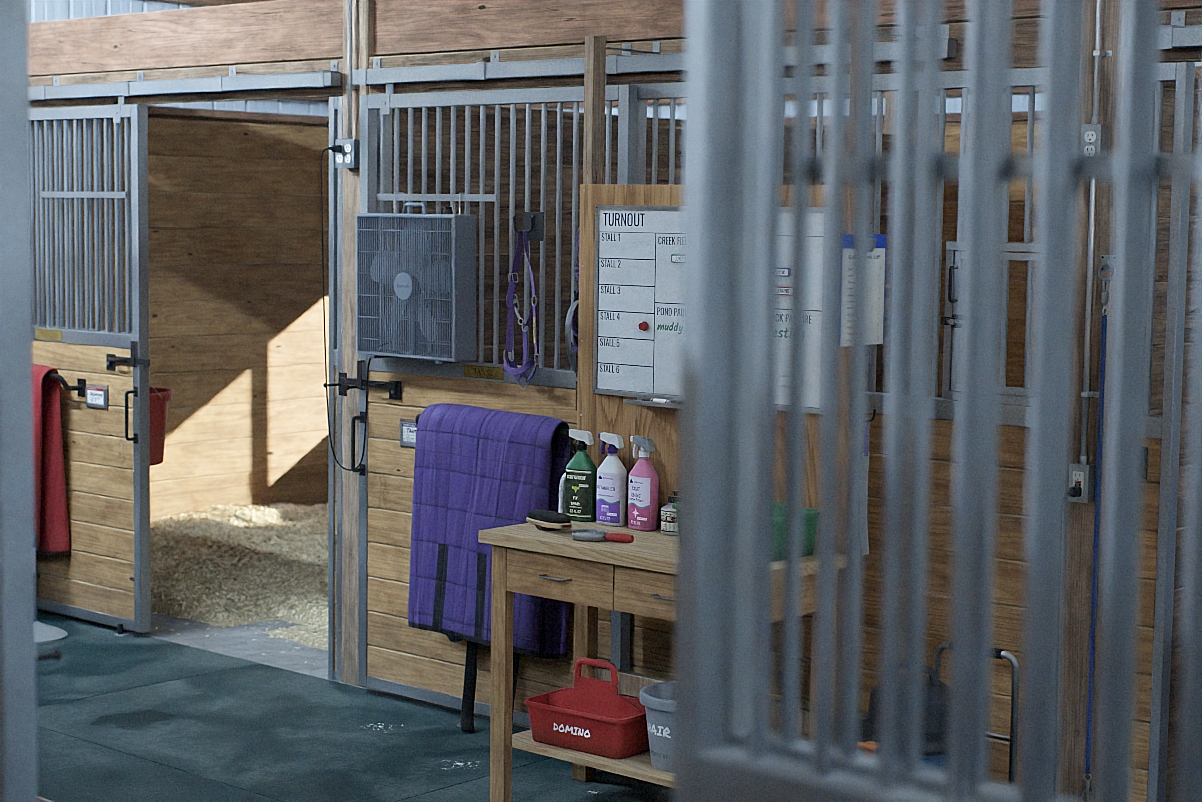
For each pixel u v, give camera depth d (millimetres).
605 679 6604
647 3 6782
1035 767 1824
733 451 2092
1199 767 1790
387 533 7654
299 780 6596
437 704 7637
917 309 1952
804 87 2025
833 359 1937
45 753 6878
